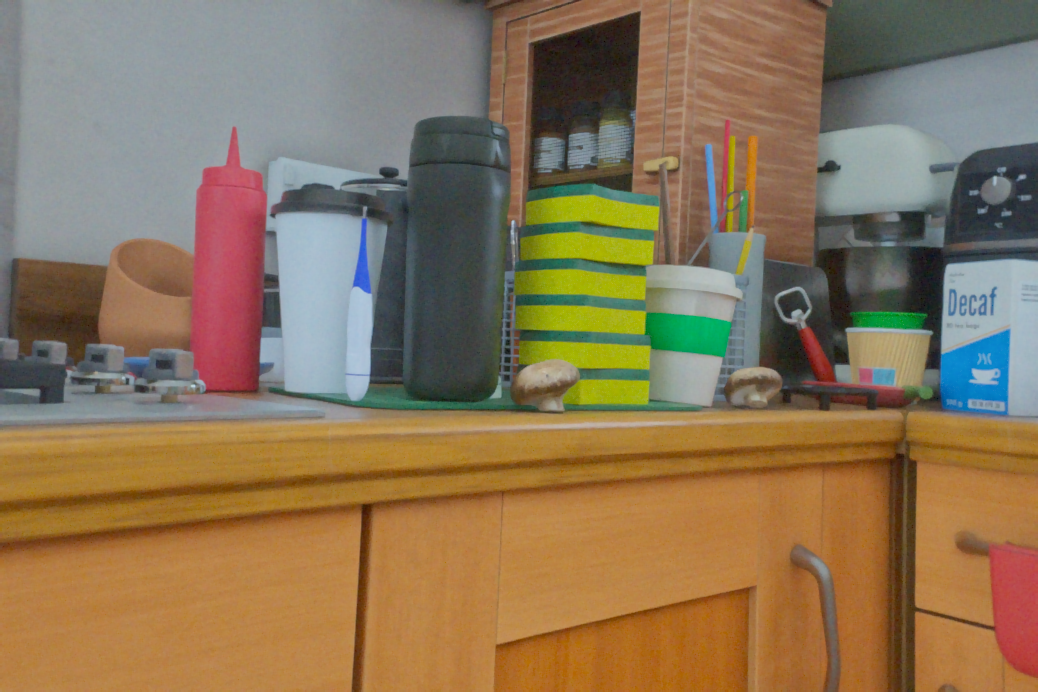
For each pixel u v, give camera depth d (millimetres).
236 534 506
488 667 625
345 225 721
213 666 500
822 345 1324
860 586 952
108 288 952
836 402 1085
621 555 713
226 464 479
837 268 1370
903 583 1032
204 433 474
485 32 1430
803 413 850
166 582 482
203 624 495
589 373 737
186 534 488
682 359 827
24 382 526
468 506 612
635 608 724
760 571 834
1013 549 872
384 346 1061
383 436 542
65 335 1024
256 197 776
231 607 505
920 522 970
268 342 948
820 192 1436
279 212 725
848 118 1694
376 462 539
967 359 1022
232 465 482
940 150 1375
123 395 615
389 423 550
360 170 1285
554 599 666
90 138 1057
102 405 528
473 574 615
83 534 456
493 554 627
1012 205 1166
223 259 763
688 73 1164
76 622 455
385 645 571
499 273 698
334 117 1258
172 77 1116
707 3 1186
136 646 473
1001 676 917
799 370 1277
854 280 1350
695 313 824
